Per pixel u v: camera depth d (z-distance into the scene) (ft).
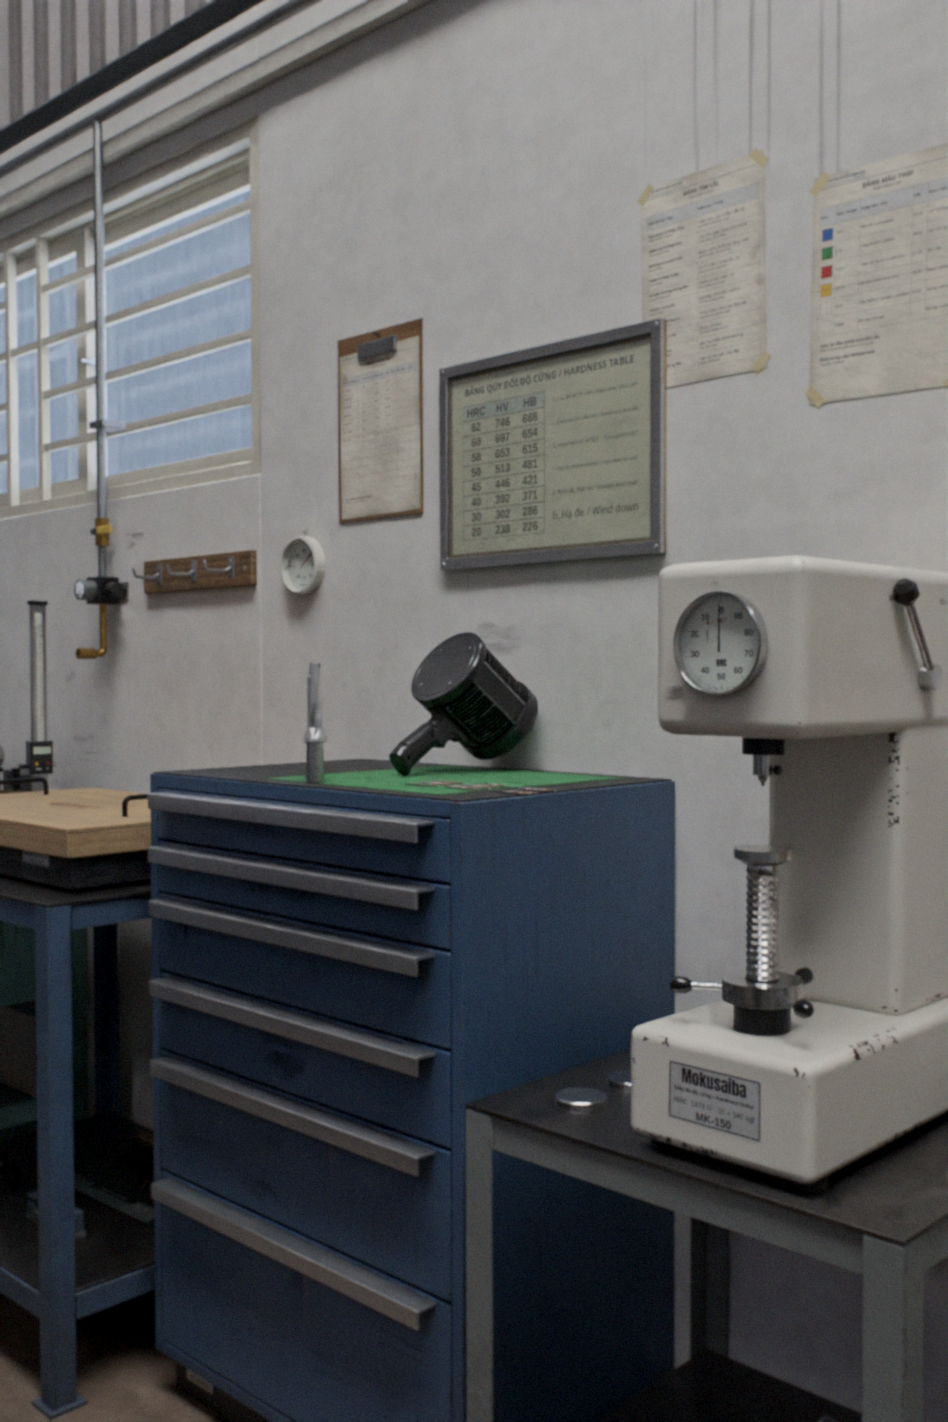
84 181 10.060
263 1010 6.172
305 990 6.076
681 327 6.308
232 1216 6.398
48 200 10.444
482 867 5.439
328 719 8.204
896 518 5.580
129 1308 7.959
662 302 6.381
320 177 8.134
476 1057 5.436
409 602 7.671
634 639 6.550
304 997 6.082
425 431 7.545
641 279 6.468
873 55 5.602
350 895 5.668
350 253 7.957
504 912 5.540
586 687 6.770
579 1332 5.949
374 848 5.721
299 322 8.309
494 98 7.114
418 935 5.541
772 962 4.561
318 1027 5.874
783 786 5.055
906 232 5.515
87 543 10.157
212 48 8.559
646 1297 6.304
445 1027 5.442
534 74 6.914
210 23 9.214
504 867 5.534
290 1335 6.216
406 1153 5.469
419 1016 5.549
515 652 7.104
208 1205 6.531
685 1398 5.875
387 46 7.688
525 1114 5.008
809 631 4.225
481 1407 5.118
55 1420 6.769
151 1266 7.240
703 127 6.199
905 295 5.525
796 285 5.881
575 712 6.824
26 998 9.817
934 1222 4.028
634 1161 4.573
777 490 5.972
